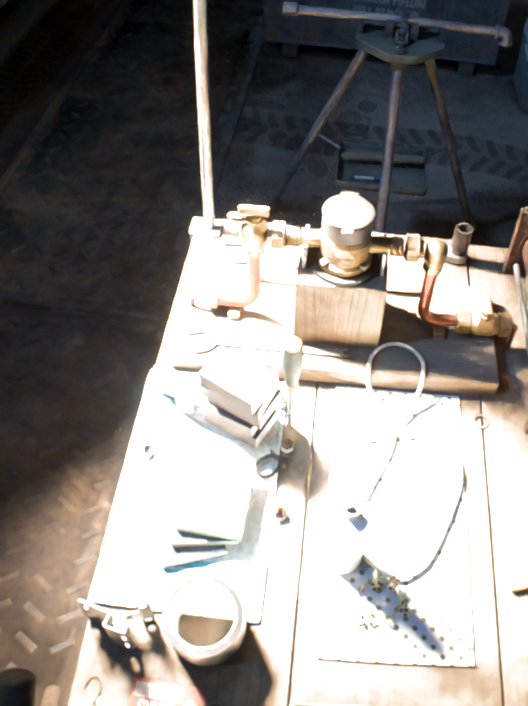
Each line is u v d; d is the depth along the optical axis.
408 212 2.953
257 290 1.263
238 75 3.615
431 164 3.210
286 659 0.906
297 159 2.617
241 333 1.273
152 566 0.978
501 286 1.472
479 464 1.161
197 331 1.257
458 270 1.495
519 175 3.213
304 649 0.918
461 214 2.974
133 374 2.234
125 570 0.968
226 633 0.924
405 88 3.673
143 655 0.888
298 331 1.252
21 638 1.605
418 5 3.559
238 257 1.465
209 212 1.474
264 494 1.083
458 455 1.167
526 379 1.300
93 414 2.112
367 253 1.180
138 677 0.866
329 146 3.241
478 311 1.304
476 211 2.997
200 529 0.994
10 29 3.010
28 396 2.131
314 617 0.953
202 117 1.321
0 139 3.071
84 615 1.672
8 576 1.714
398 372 1.241
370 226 1.139
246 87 3.532
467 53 3.724
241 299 1.285
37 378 2.183
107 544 0.995
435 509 1.091
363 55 2.210
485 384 1.243
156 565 0.979
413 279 1.464
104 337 2.333
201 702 0.852
